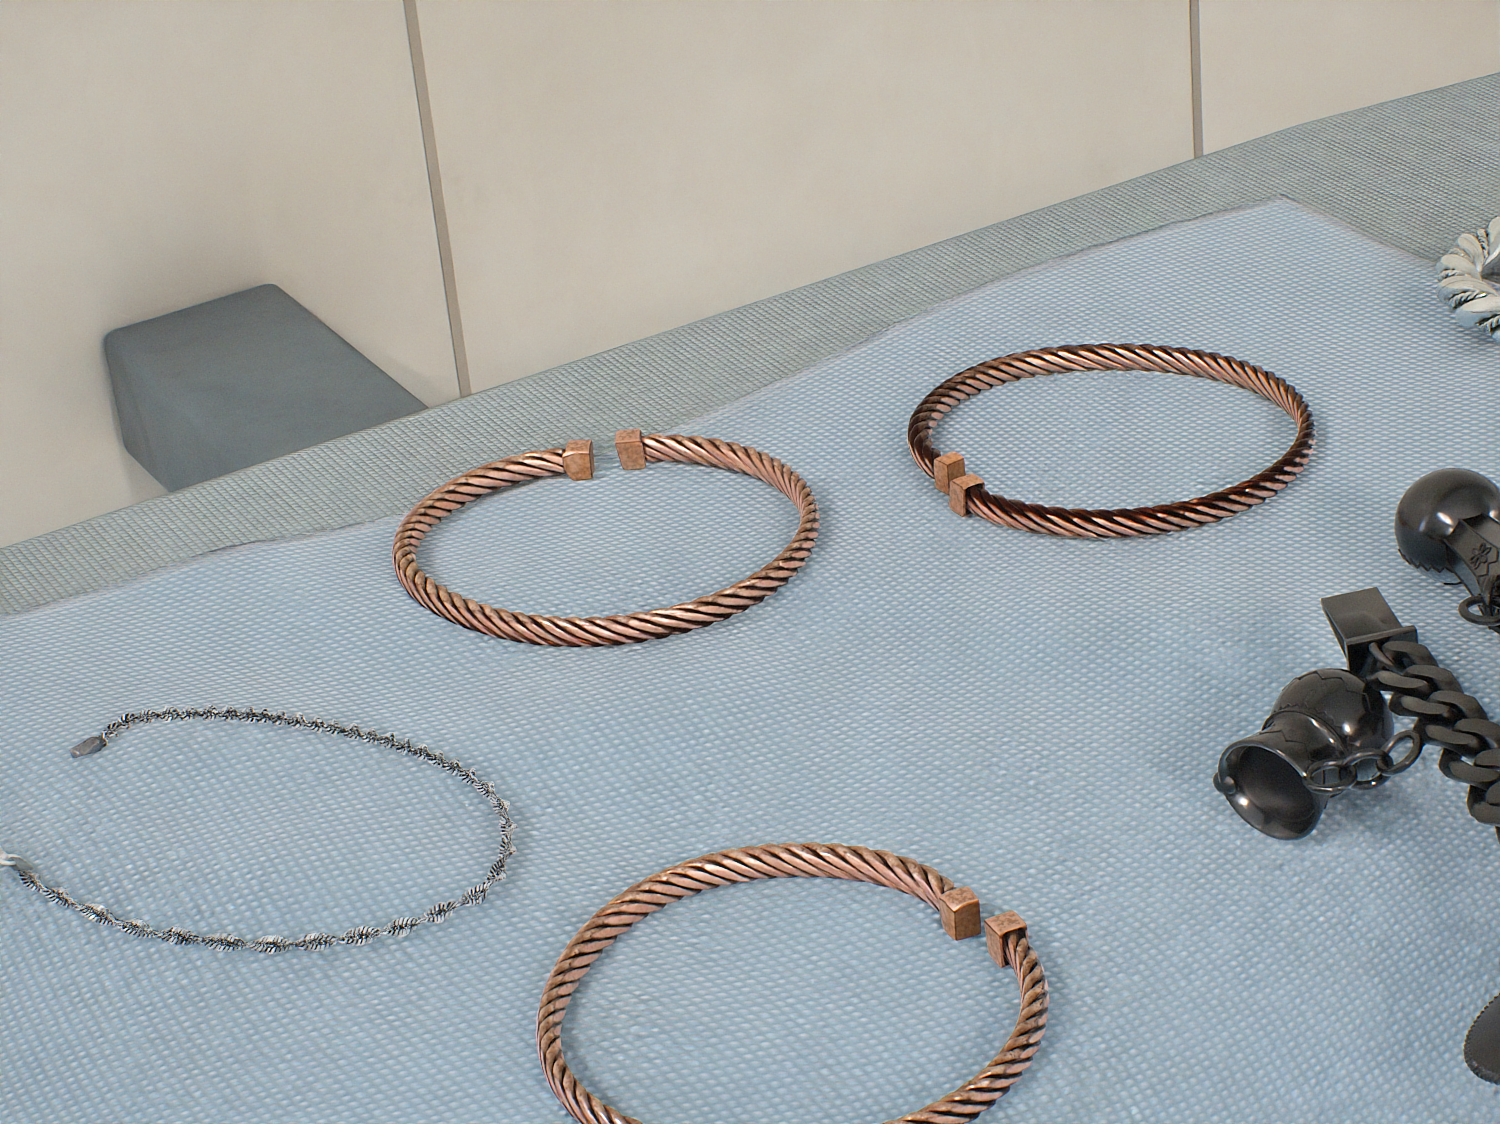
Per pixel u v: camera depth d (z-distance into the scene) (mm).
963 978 448
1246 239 634
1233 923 454
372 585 547
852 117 811
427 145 757
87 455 744
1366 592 492
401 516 569
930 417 575
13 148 709
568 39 764
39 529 745
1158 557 537
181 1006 458
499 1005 451
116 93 716
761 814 485
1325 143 672
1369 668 479
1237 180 660
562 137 773
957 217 837
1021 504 543
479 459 587
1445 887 457
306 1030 451
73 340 732
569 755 499
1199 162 669
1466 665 501
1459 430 564
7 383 728
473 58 754
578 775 496
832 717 505
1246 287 617
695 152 792
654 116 783
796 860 467
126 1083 444
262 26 726
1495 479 550
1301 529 542
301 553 558
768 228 811
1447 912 452
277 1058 446
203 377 708
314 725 509
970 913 453
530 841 483
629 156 784
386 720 513
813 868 467
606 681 515
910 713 504
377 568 553
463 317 778
